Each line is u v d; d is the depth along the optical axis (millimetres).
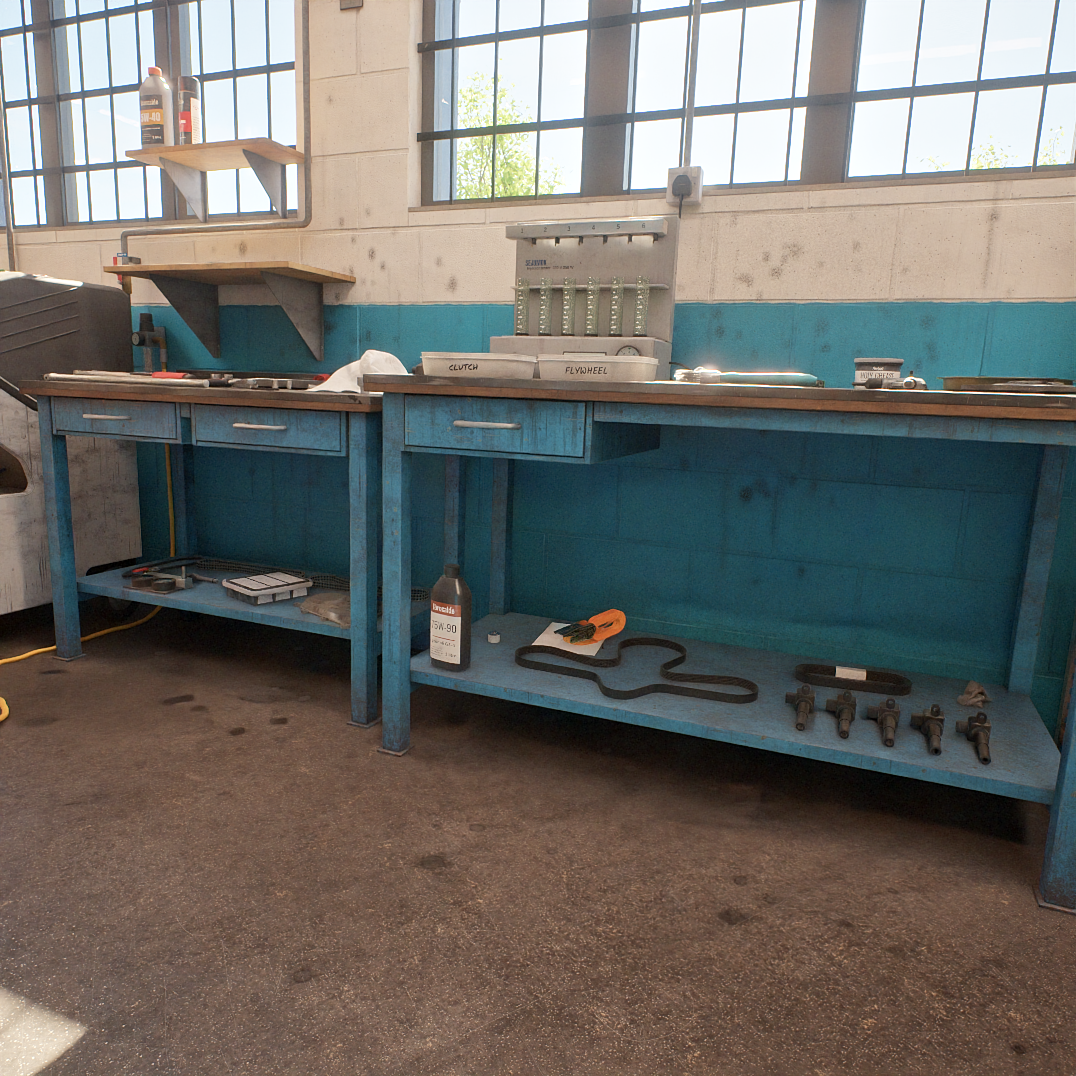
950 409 1343
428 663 1987
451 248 2423
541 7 2240
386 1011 1141
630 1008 1164
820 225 2033
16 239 3103
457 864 1498
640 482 2316
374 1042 1087
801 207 2043
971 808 1776
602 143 2279
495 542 2400
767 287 2104
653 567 2342
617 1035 1114
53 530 2407
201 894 1384
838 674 1996
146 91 2530
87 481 2703
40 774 1774
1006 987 1233
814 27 2034
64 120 3033
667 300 2095
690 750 2013
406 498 1835
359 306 2579
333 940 1282
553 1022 1133
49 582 2612
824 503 2135
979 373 1953
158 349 2921
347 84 2469
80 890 1383
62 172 3011
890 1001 1196
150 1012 1124
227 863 1475
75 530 2680
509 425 1636
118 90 2853
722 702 1805
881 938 1335
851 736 1648
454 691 2344
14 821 1586
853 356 2052
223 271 2409
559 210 2280
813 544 2162
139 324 2838
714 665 2050
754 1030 1132
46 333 2504
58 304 2531
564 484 2406
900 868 1537
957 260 1933
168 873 1439
